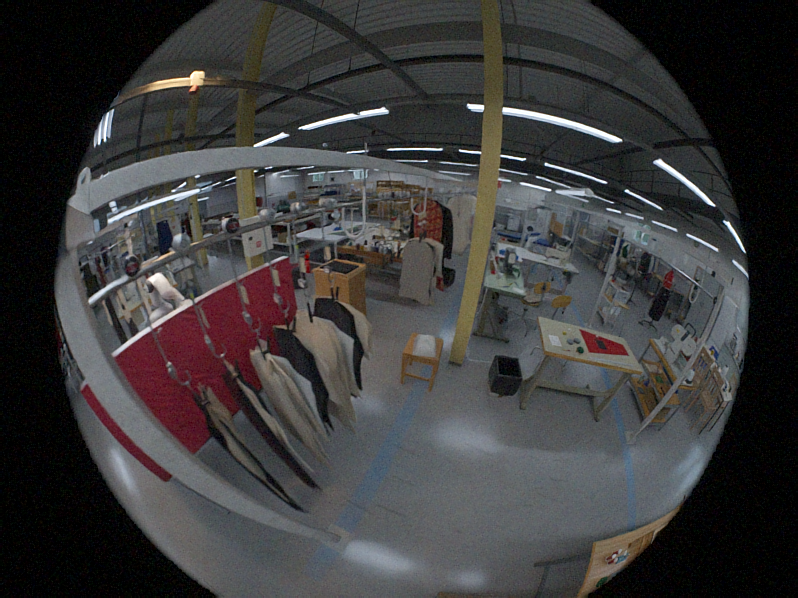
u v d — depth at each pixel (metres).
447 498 1.236
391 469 1.460
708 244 1.602
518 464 1.427
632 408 1.624
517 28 0.867
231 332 0.960
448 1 1.830
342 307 1.215
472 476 1.388
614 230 5.551
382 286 4.285
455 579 0.639
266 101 7.047
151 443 0.127
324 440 1.633
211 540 0.528
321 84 2.076
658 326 3.220
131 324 1.401
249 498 0.310
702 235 2.068
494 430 1.768
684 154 1.930
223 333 0.912
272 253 5.932
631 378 1.900
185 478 0.165
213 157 0.342
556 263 3.578
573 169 3.945
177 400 0.641
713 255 1.639
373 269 5.013
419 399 2.115
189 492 0.576
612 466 1.116
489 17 0.808
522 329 3.215
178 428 0.614
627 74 0.614
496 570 0.648
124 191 0.163
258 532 0.783
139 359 0.462
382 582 0.634
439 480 1.376
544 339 1.742
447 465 1.493
